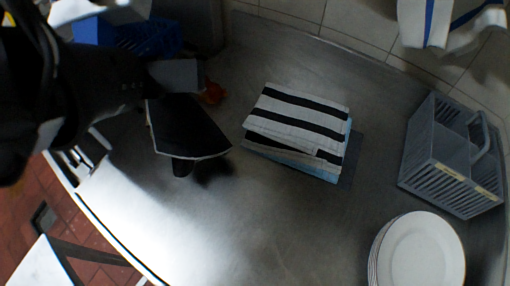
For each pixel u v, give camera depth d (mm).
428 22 332
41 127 72
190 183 440
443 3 282
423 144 398
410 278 313
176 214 402
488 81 385
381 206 426
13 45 69
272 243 382
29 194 1138
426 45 341
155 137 307
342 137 508
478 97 429
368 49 538
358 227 401
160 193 423
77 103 90
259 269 354
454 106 439
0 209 1007
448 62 429
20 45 70
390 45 495
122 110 154
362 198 436
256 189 441
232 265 356
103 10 111
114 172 440
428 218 365
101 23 120
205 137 330
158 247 362
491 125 423
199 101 567
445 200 388
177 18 721
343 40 560
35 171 1251
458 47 359
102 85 114
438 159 454
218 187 439
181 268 345
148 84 165
